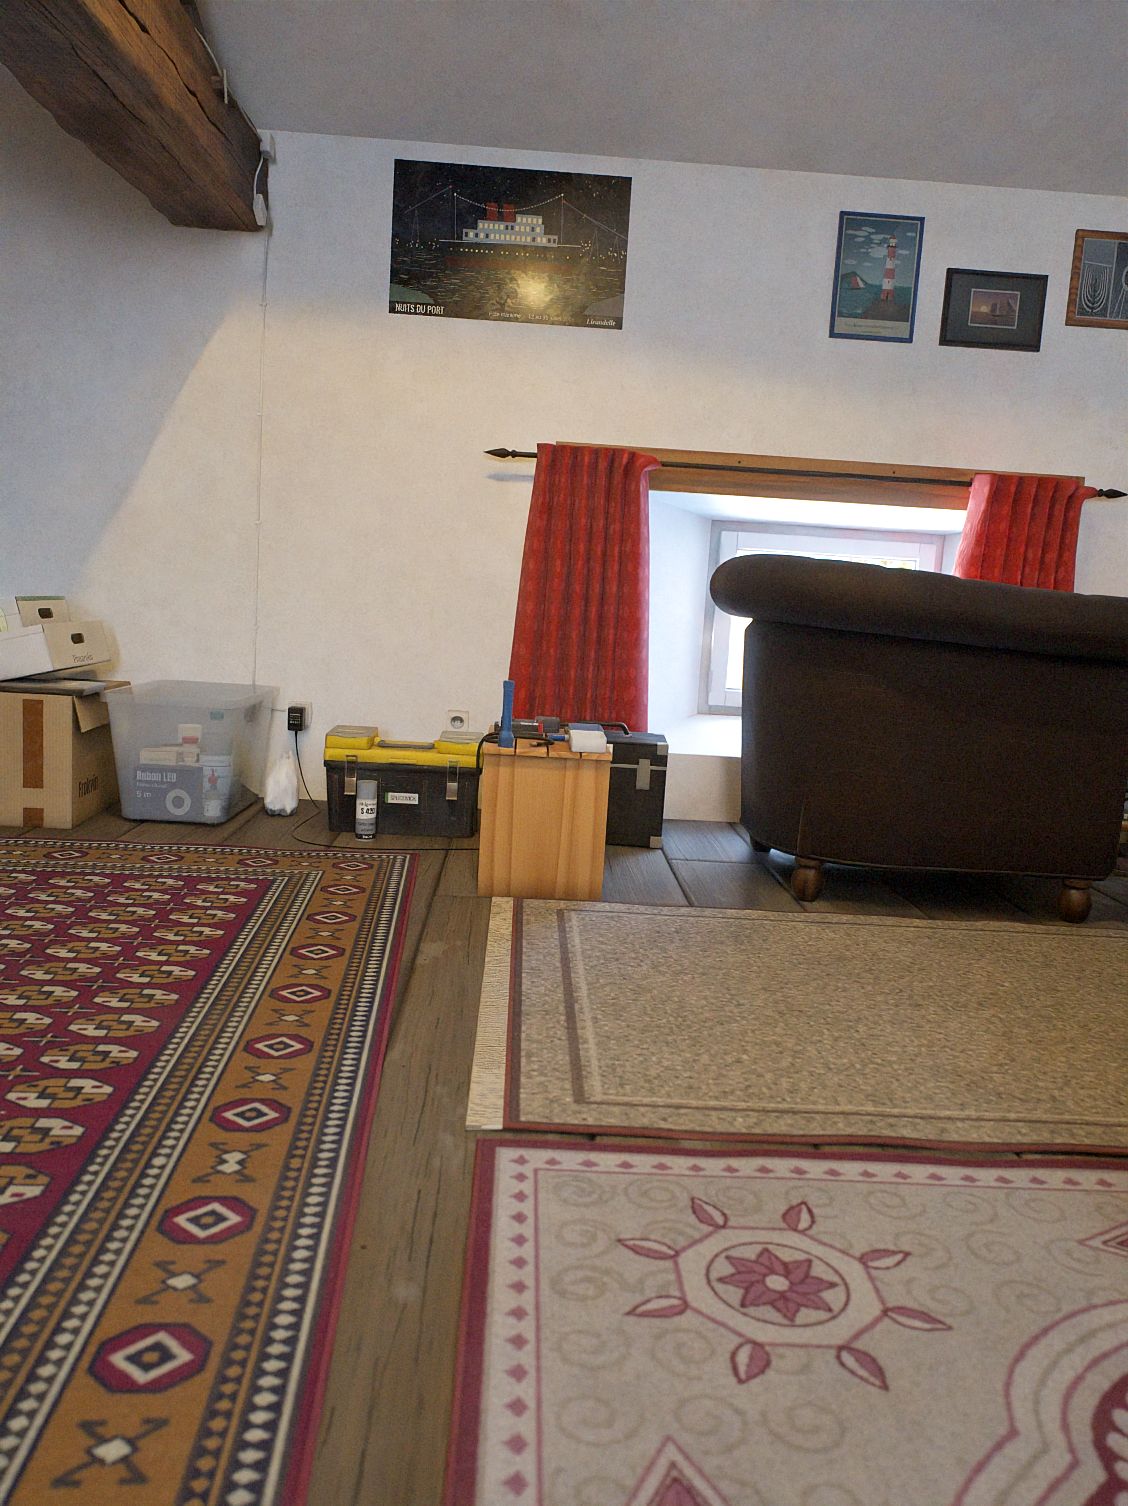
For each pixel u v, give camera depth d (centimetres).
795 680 254.3
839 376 330.8
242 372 324.9
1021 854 251.9
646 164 321.0
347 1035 164.5
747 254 325.3
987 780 247.9
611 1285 108.6
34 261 318.9
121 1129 132.8
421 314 324.3
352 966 194.2
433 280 323.2
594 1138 140.1
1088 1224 125.1
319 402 326.8
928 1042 175.8
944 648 243.2
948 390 332.4
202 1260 108.6
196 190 284.4
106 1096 140.9
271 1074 150.1
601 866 246.3
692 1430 90.3
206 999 175.2
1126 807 351.7
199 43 250.3
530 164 319.9
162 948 197.4
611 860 287.4
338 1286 105.8
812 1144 142.5
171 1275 106.0
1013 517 328.5
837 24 275.7
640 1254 114.1
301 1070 152.0
